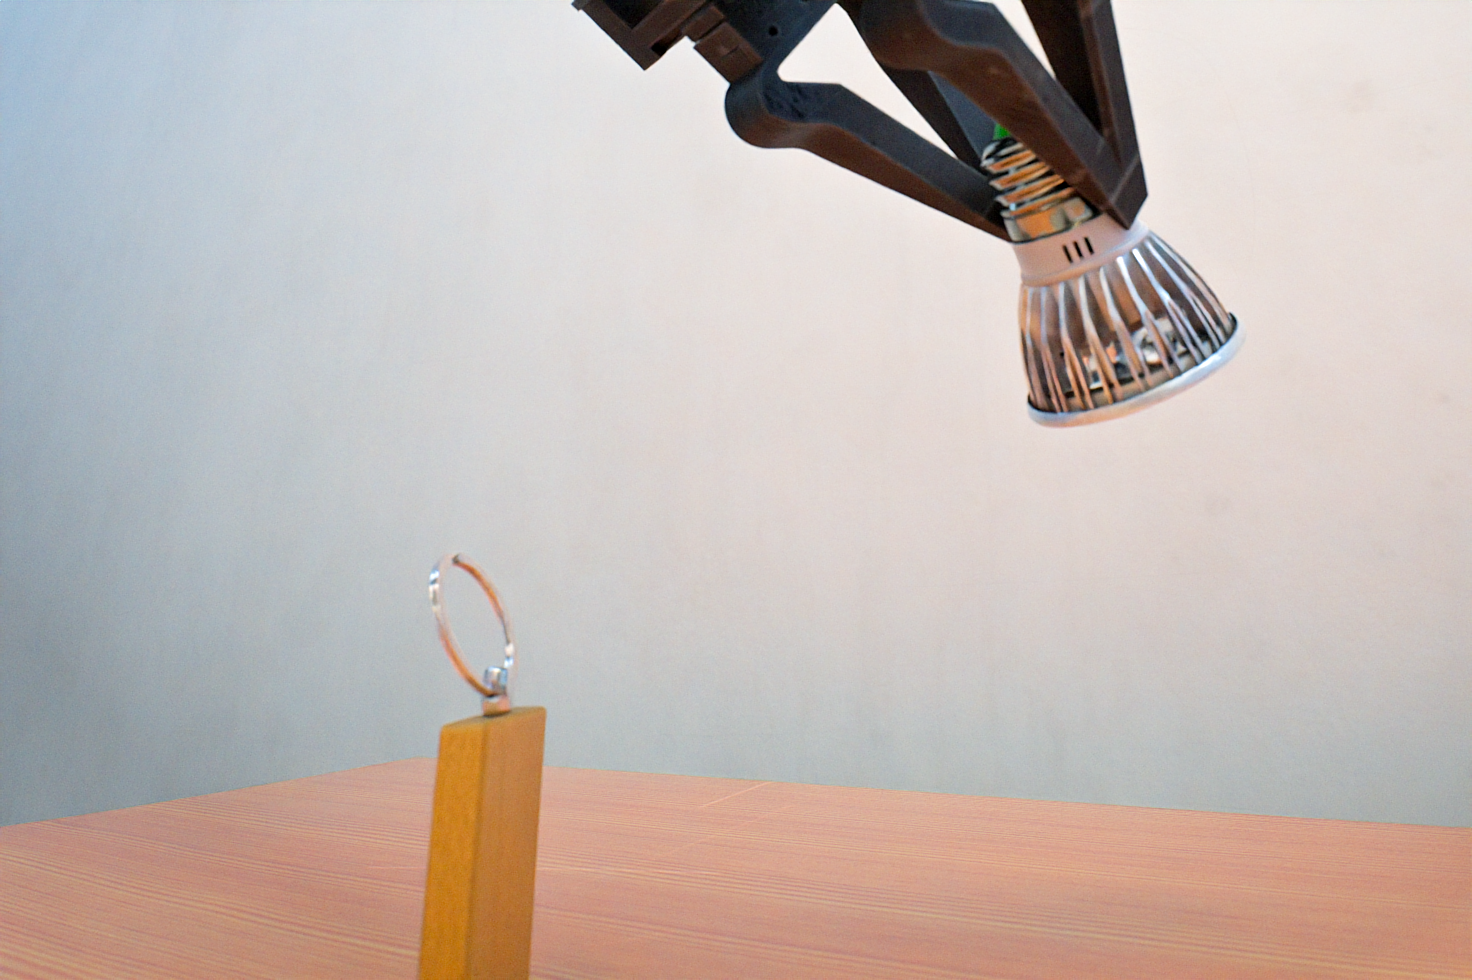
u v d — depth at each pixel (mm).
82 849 365
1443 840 345
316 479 782
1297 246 542
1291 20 579
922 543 576
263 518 793
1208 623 506
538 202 775
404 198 837
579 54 804
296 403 816
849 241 654
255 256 892
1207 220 565
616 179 750
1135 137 253
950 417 591
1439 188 522
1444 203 519
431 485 734
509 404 727
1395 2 559
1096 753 509
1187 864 327
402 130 863
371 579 731
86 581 855
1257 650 494
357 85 905
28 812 803
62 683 830
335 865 346
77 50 1120
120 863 348
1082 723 516
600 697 629
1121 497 540
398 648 703
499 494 707
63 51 1132
